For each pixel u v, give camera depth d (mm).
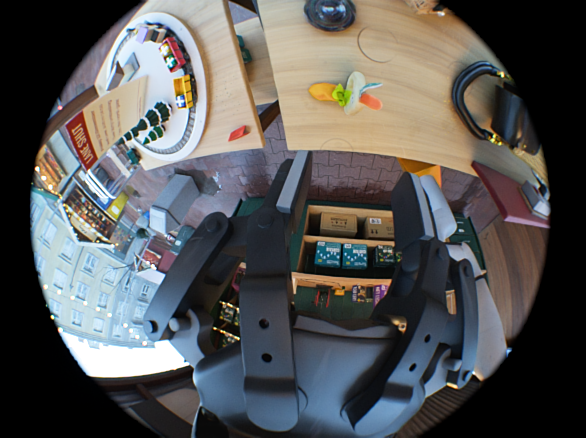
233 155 1401
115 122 200
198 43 162
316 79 183
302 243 1413
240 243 50
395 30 71
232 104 322
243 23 328
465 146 164
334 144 282
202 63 207
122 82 155
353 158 1182
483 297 90
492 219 1014
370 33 92
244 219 55
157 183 2103
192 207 2549
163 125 360
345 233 1564
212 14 101
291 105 231
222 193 1981
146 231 3854
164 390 332
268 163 1423
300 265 1413
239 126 379
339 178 1403
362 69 149
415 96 150
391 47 99
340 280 1114
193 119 352
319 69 167
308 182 77
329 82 183
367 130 237
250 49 469
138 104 251
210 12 95
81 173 1290
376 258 1306
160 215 1412
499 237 827
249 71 583
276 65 170
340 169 1313
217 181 1785
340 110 220
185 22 99
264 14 90
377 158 1114
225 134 407
